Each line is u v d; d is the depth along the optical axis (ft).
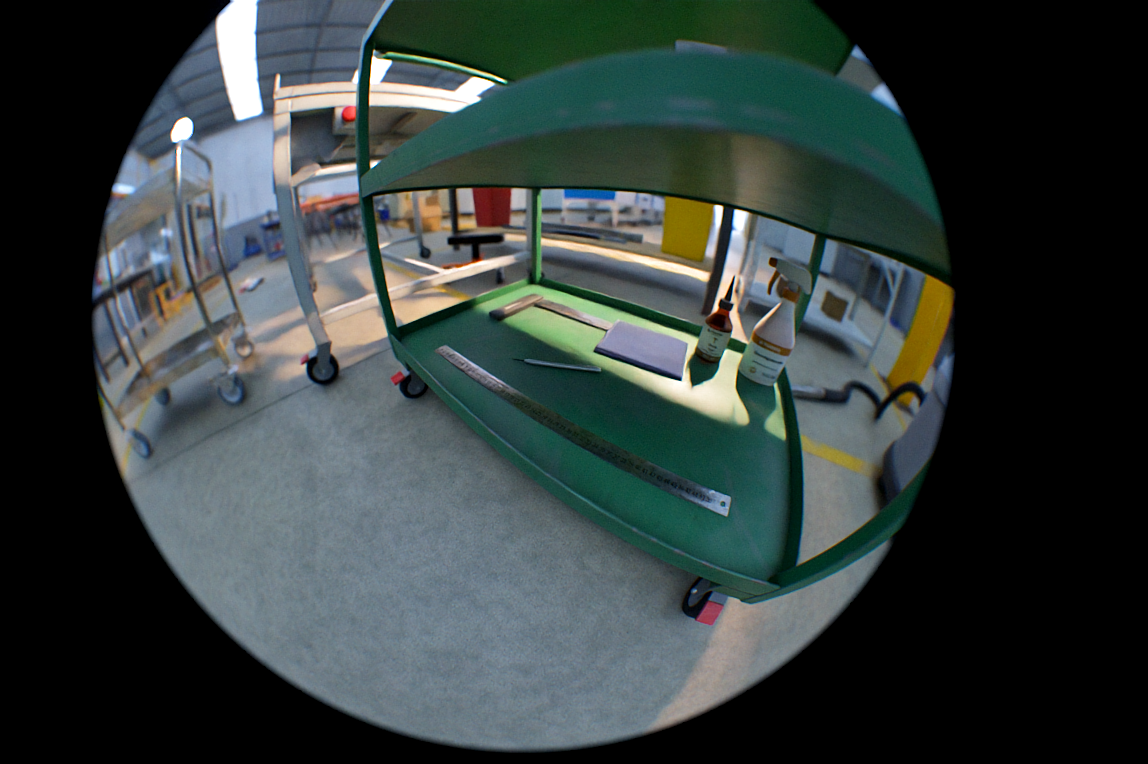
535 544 0.870
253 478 0.801
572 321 1.856
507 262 3.077
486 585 0.675
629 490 0.704
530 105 0.313
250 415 1.256
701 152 0.336
